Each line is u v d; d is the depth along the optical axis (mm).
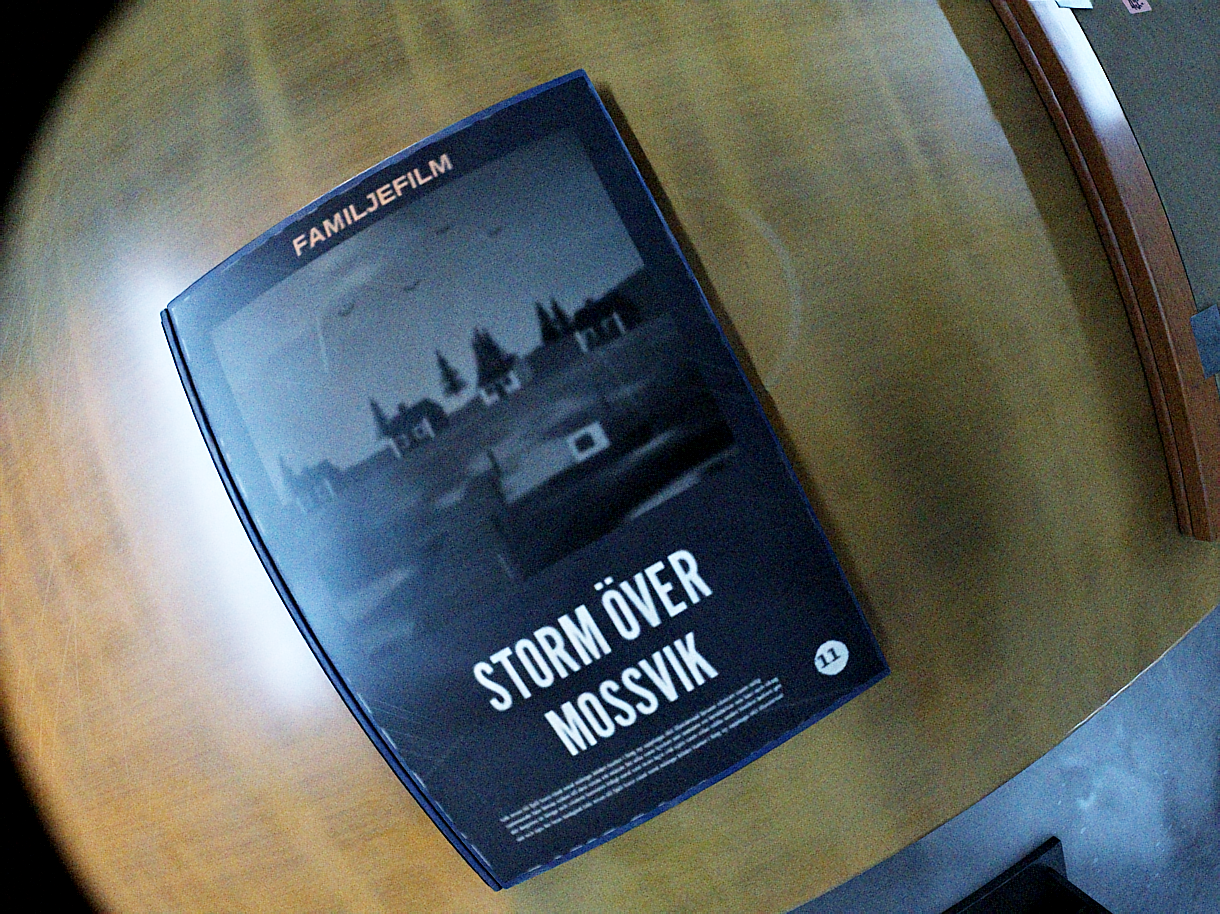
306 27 151
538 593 168
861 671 192
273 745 162
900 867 1107
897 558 209
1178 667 1274
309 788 165
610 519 172
